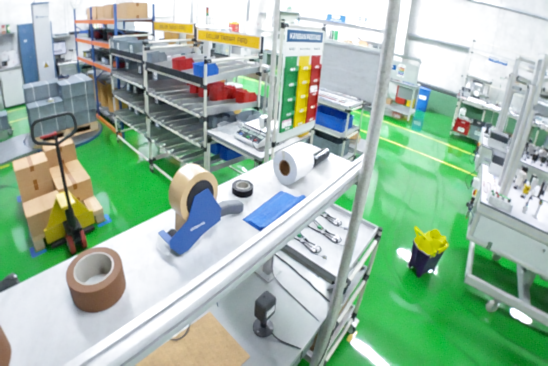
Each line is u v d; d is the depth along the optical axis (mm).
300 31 2255
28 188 2674
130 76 3817
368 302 2362
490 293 2189
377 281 2577
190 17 10224
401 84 7228
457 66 8226
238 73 3009
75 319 447
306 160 927
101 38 5425
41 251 2414
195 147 3591
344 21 10362
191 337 1063
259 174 981
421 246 2665
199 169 623
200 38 3809
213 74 2796
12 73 5832
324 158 1095
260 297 1076
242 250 571
